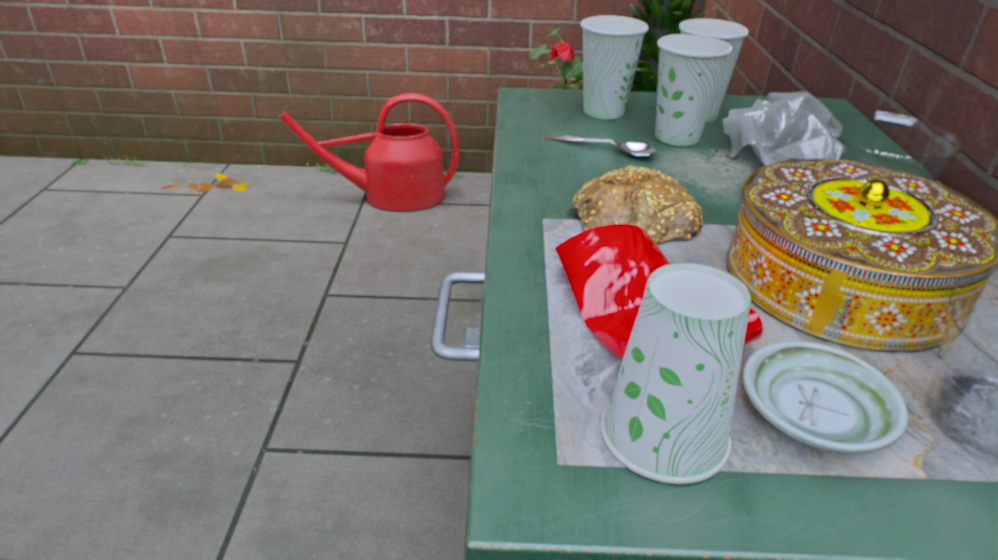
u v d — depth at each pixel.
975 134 0.731
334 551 0.998
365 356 1.354
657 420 0.376
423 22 1.809
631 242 0.551
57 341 1.369
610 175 0.641
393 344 1.387
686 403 0.365
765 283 0.522
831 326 0.496
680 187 0.642
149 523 1.029
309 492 1.082
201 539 1.009
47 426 1.183
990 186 0.705
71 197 1.866
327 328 1.424
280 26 1.826
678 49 0.792
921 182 0.567
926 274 0.455
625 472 0.399
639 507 0.379
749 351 0.492
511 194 0.686
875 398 0.434
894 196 0.541
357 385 1.286
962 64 0.756
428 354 1.364
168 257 1.632
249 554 0.990
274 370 1.314
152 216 1.791
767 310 0.528
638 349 0.373
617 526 0.368
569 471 0.399
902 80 0.870
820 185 0.555
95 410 1.217
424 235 1.745
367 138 1.782
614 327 0.500
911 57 0.852
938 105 0.795
